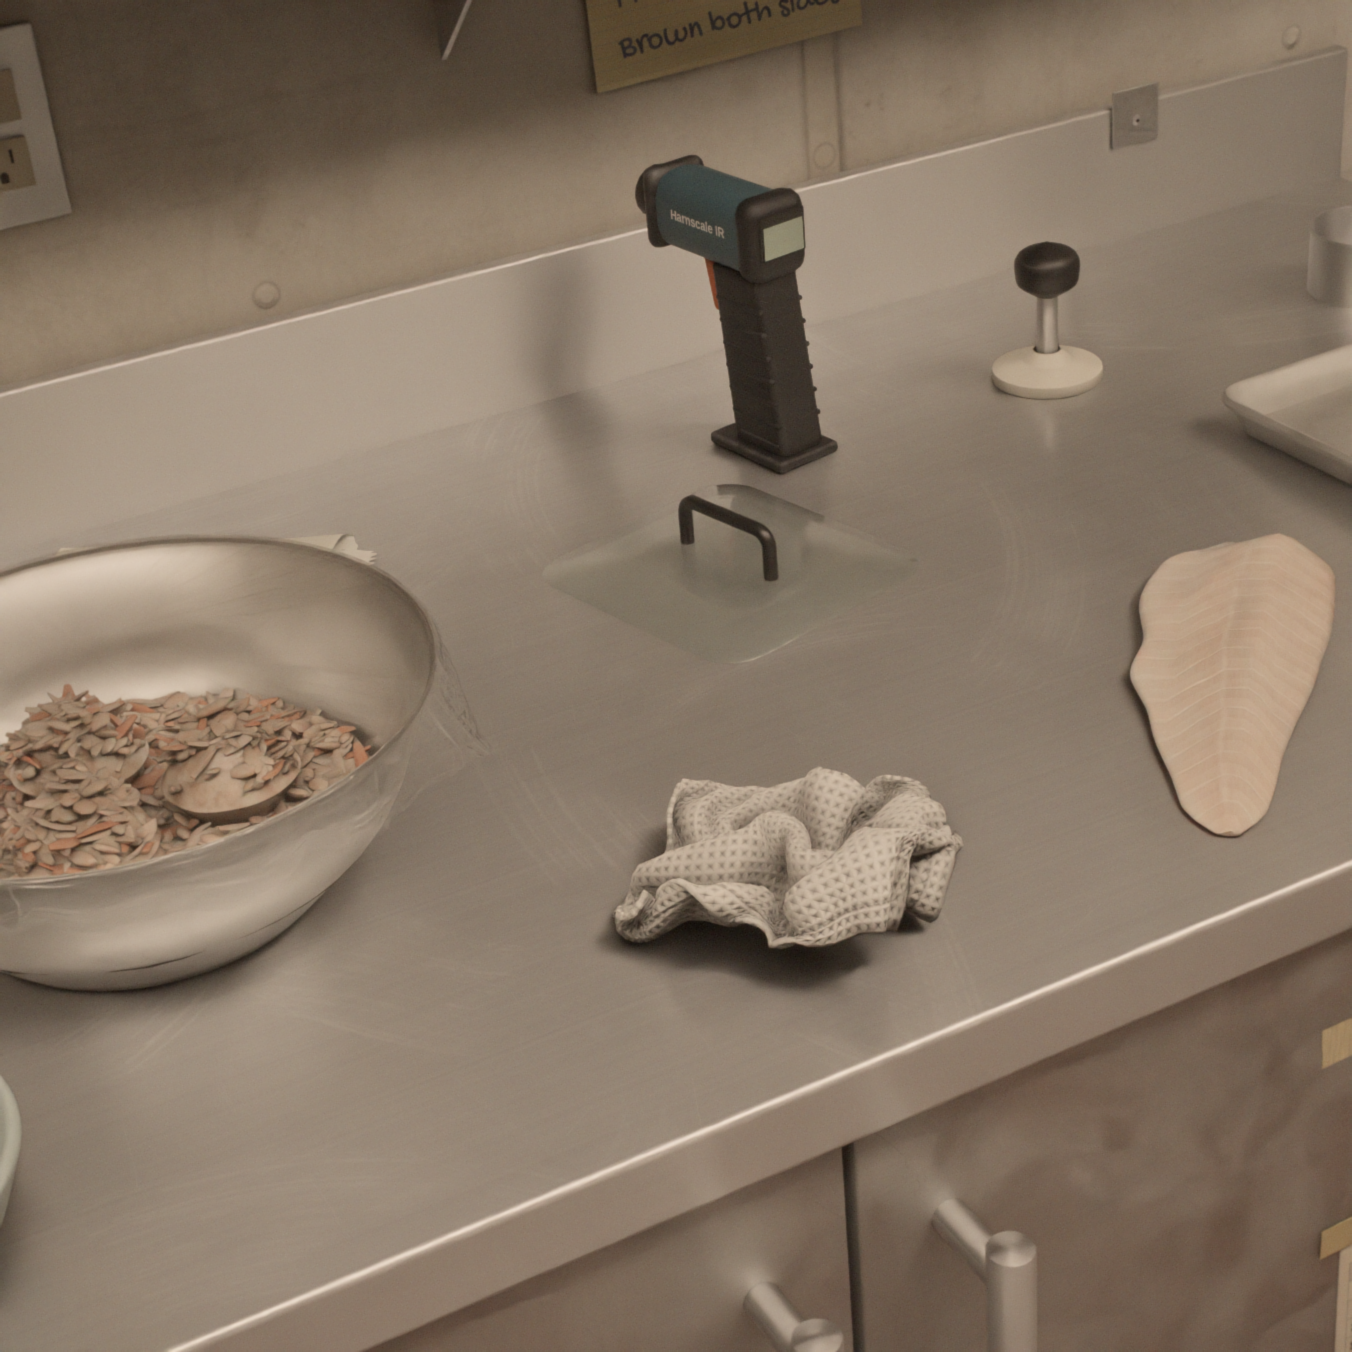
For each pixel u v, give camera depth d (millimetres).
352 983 1072
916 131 1680
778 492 1463
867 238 1679
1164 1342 1193
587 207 1584
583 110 1553
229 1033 1048
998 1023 1022
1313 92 1813
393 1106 997
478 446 1556
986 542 1385
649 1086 995
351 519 1478
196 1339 892
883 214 1677
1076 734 1201
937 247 1711
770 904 1048
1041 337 1558
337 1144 979
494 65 1511
